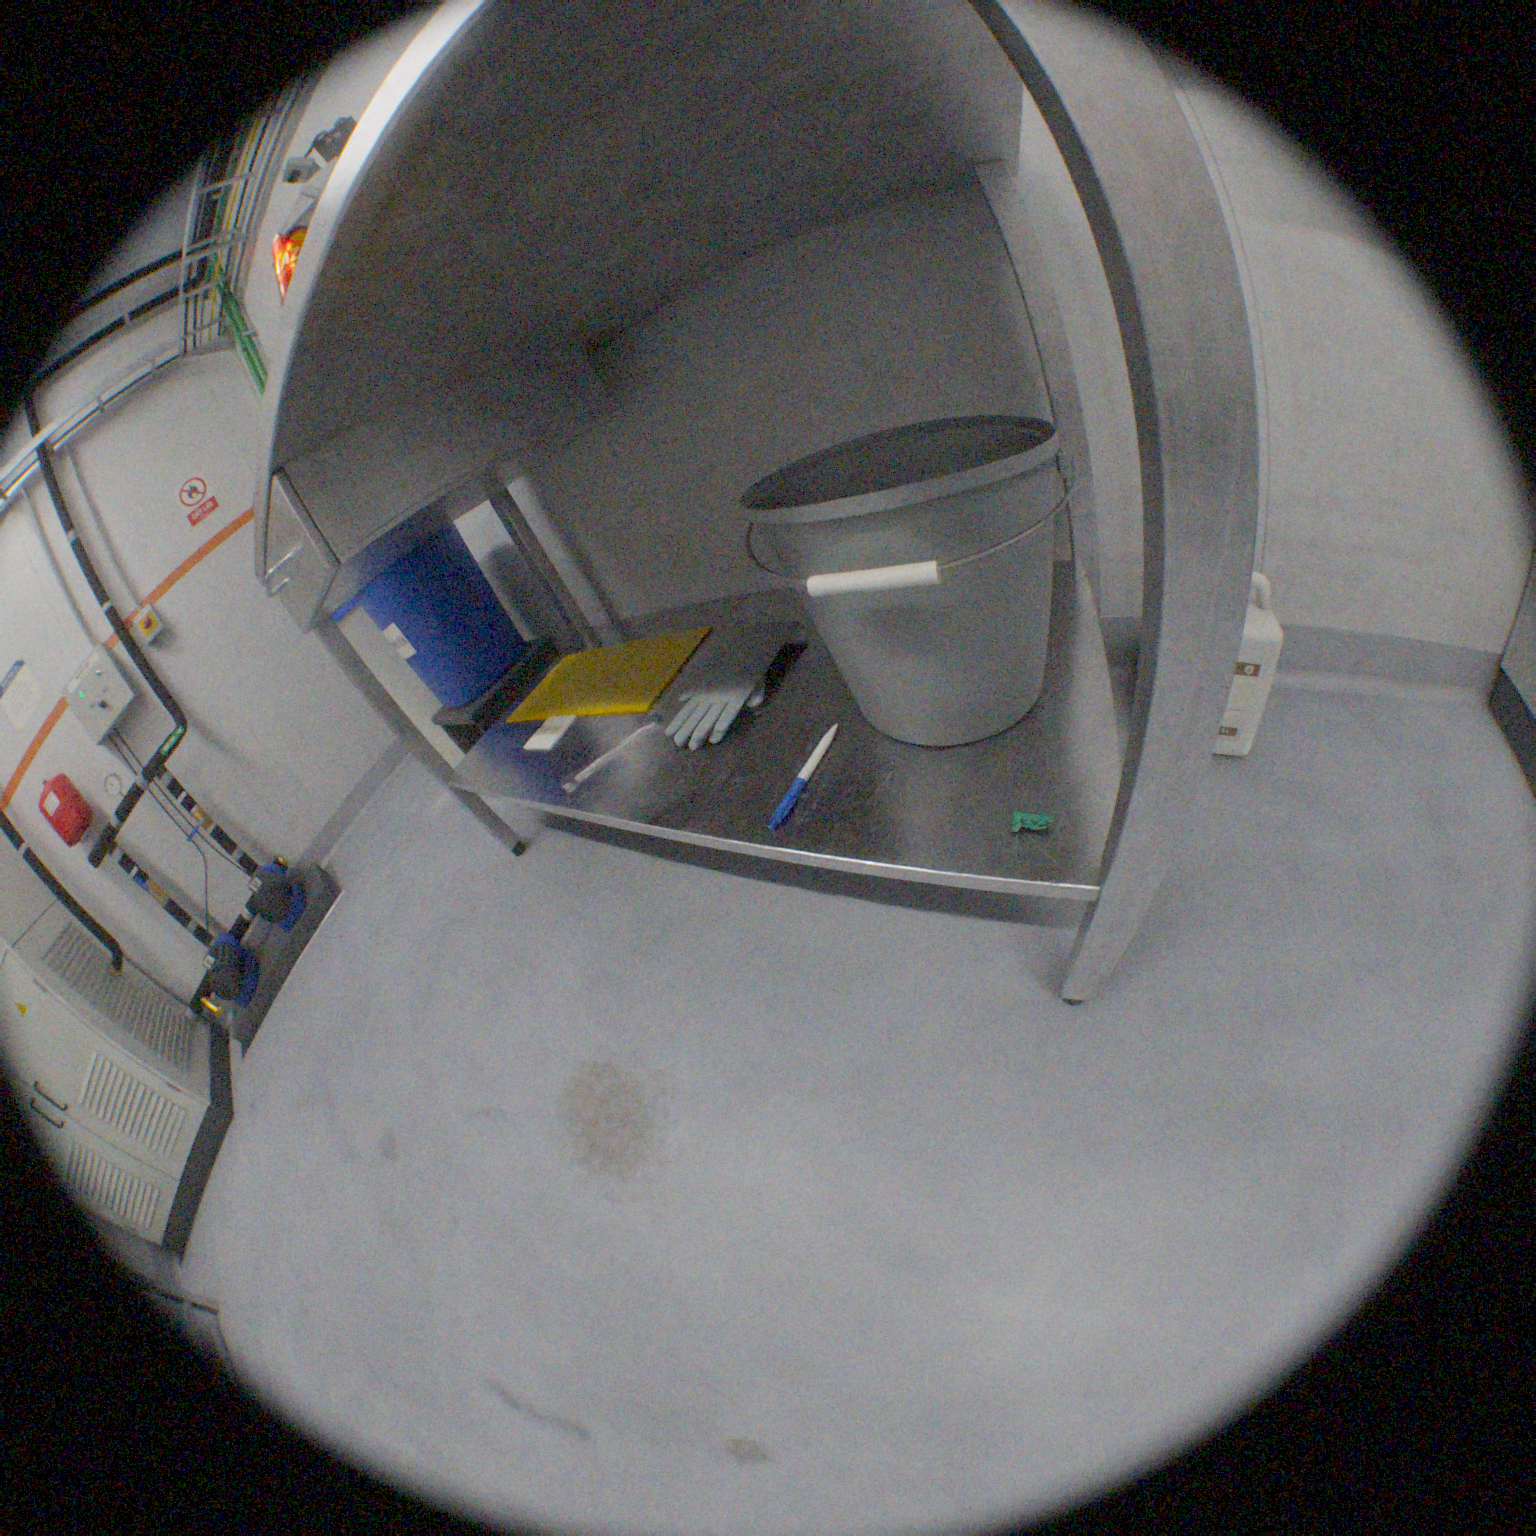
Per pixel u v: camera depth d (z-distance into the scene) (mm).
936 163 221
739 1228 373
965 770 413
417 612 945
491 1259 369
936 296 437
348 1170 506
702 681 668
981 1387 145
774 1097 489
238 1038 883
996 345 457
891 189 290
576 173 147
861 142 181
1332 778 381
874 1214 345
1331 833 344
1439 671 252
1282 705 503
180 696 1018
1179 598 130
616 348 661
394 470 398
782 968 620
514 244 206
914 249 391
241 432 994
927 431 430
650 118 111
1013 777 385
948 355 500
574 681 934
